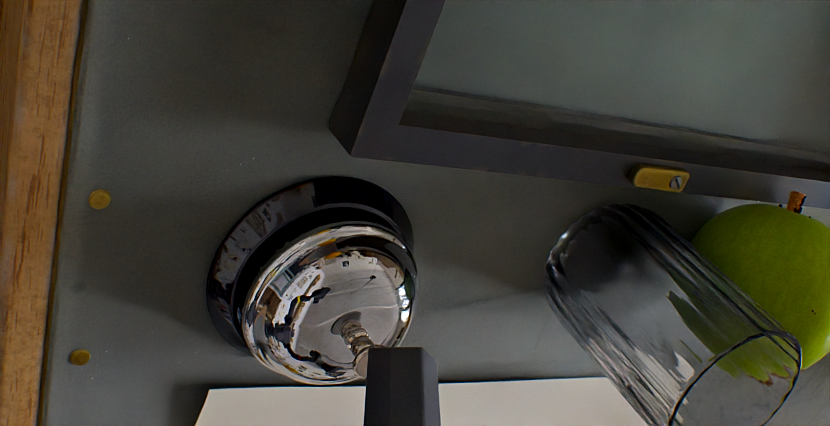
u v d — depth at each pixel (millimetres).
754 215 473
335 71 372
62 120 338
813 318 454
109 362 397
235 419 438
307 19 356
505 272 467
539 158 408
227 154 371
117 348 395
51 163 344
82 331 384
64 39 323
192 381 420
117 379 403
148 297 389
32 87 327
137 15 329
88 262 369
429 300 455
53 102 333
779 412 649
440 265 447
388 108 363
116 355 396
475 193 433
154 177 363
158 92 346
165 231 377
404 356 141
